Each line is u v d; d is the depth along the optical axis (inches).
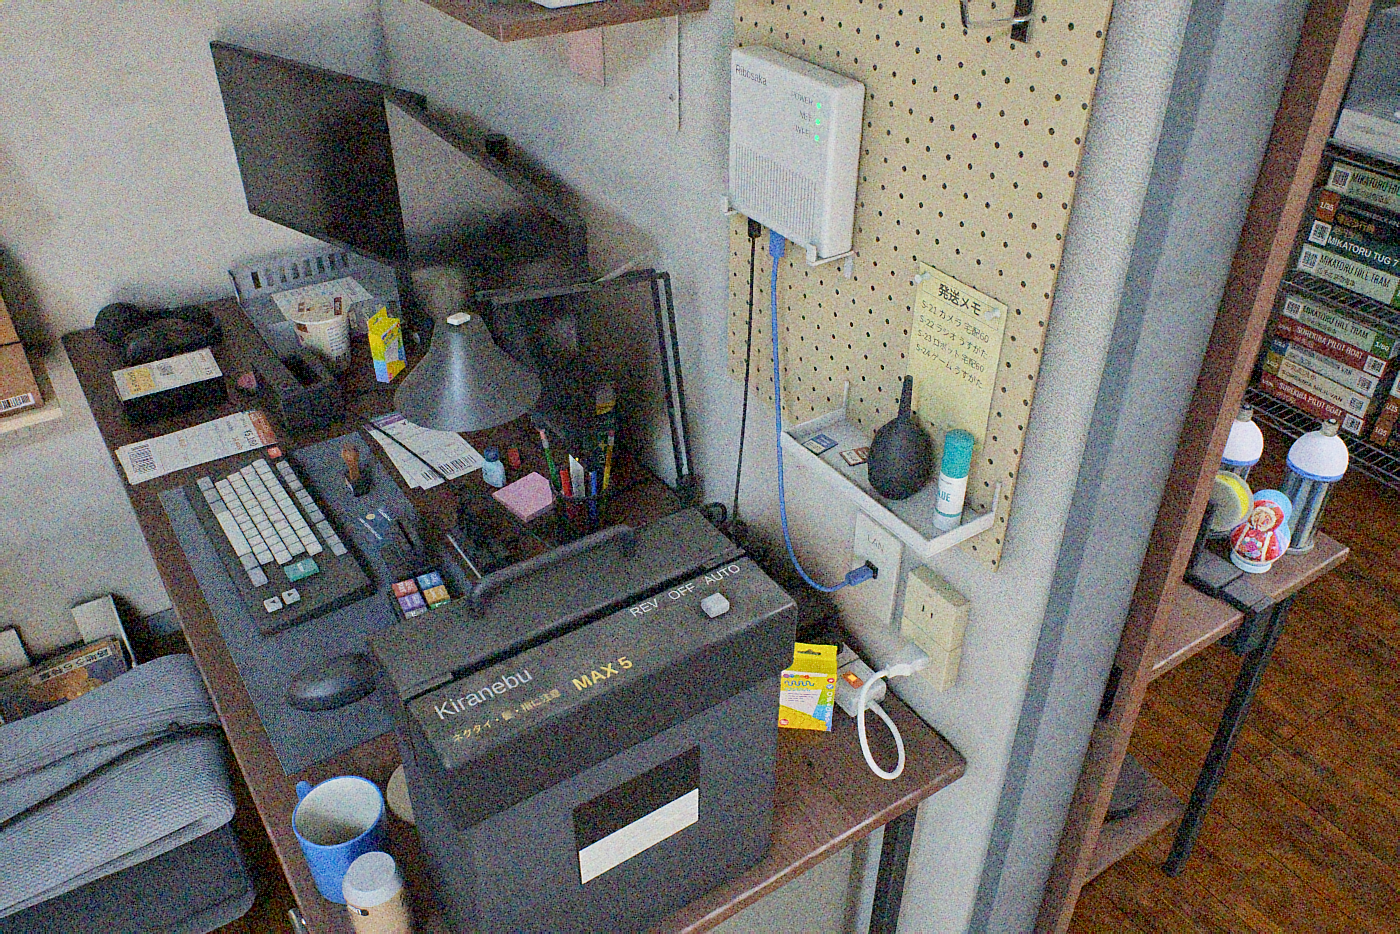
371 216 69.38
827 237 41.29
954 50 35.25
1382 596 98.69
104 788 55.56
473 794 31.65
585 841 36.09
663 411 62.10
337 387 67.57
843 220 41.28
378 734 48.41
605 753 34.14
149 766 56.21
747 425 54.92
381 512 61.16
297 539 57.55
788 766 47.23
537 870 35.42
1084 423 36.69
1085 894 74.40
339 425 68.54
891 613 49.19
